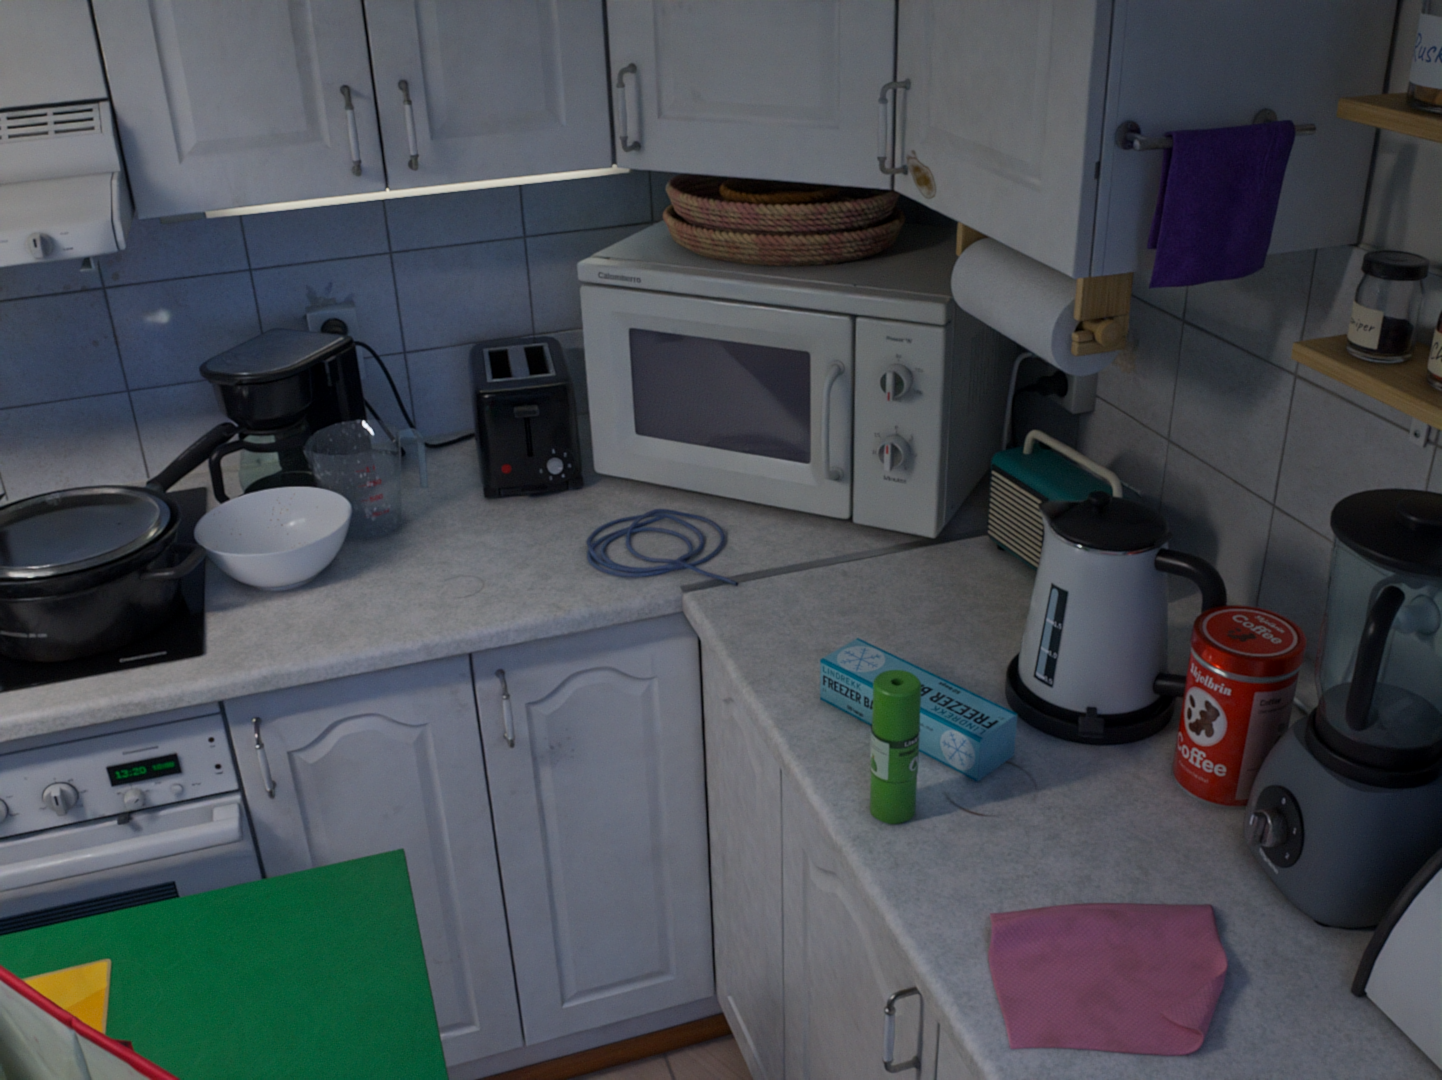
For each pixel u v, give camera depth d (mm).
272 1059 1167
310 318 2009
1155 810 1305
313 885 1367
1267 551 1571
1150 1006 1083
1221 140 1186
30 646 1582
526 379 1934
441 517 1928
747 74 1622
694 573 1758
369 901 1344
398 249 2042
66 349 1950
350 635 1645
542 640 1717
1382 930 1056
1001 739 1359
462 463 2095
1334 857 1122
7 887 1568
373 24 1593
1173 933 1151
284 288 2013
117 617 1600
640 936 1987
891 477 1780
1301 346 1293
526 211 2079
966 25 1368
